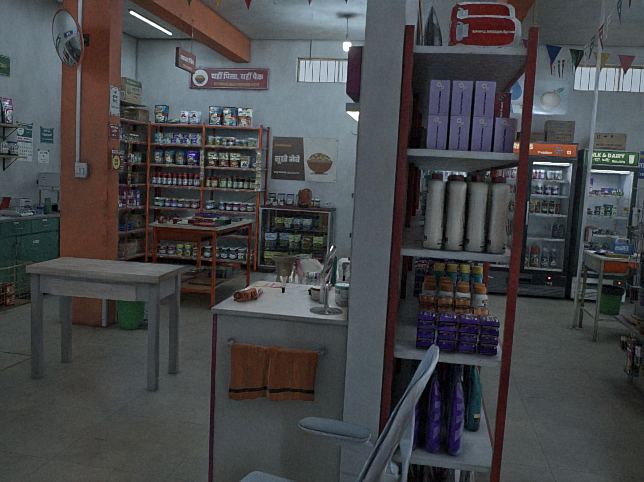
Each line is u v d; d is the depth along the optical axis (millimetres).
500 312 6673
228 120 8429
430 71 2179
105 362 4297
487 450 2073
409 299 2826
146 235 8784
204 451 3022
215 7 7016
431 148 1912
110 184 5140
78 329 5108
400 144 1889
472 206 1921
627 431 3526
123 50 8587
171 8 6046
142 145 9086
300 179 8699
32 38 6624
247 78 8675
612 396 4120
